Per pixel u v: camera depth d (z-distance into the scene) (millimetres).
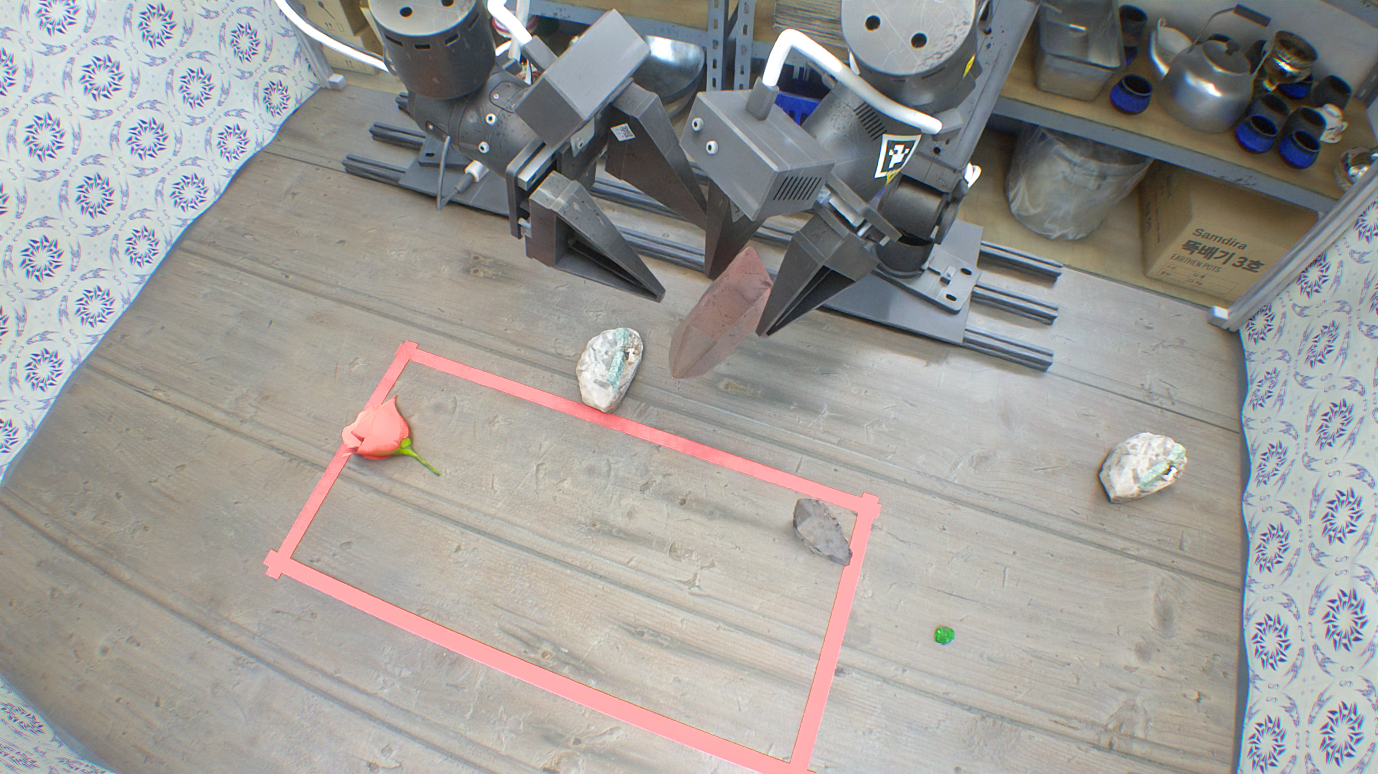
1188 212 1496
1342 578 536
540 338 815
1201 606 663
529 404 772
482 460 739
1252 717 597
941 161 668
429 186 898
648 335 818
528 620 659
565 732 611
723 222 439
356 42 1918
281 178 945
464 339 814
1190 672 632
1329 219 658
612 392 745
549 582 677
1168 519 709
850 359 804
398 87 1988
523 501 717
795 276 400
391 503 715
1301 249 694
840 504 718
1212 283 1604
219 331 818
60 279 735
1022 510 716
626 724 615
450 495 720
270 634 646
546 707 621
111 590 660
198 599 660
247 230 898
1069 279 864
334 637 647
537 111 363
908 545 697
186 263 871
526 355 803
